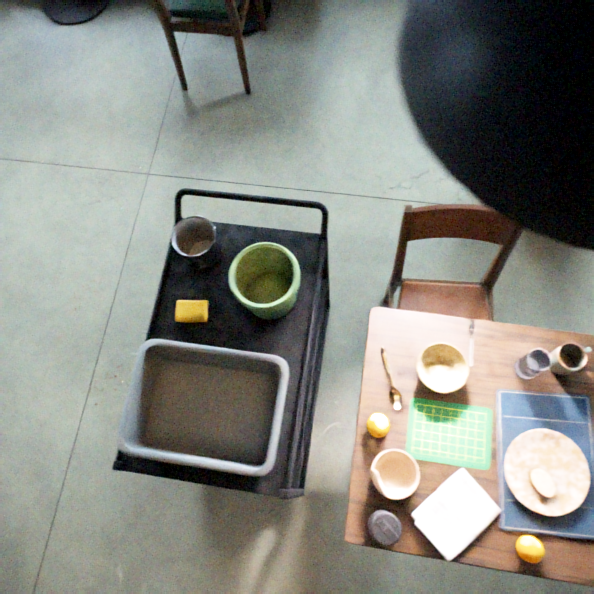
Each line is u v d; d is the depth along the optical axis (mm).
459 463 1586
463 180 396
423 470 1589
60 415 2481
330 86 2973
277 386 1576
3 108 3083
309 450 2195
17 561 2290
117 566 2256
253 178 2817
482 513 1531
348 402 2408
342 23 3110
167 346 1507
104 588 2232
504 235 1807
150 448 1511
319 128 2889
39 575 2266
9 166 2951
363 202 2727
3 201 2880
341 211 2719
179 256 1739
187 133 2938
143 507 2325
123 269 2700
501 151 350
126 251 2731
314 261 1700
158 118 2984
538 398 1628
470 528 1516
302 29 3117
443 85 365
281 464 1508
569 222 362
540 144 333
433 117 387
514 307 2496
